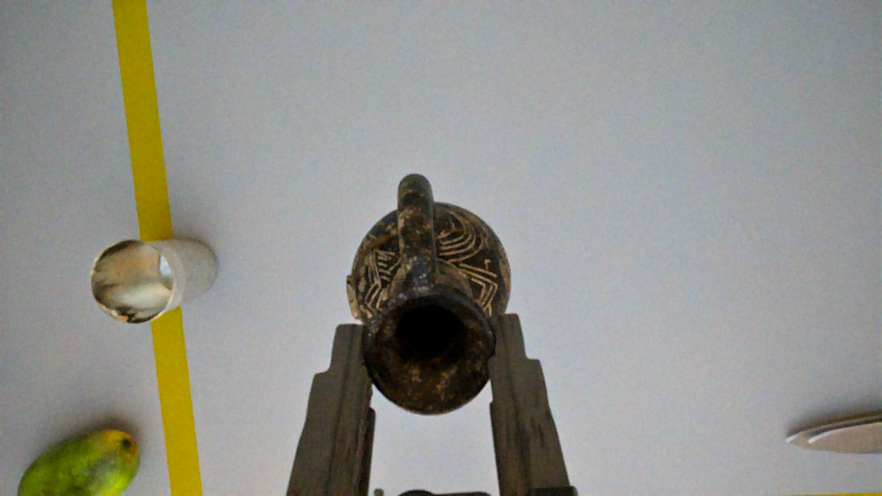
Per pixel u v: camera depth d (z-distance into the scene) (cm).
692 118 49.3
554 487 13.1
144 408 54.0
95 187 52.2
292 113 50.7
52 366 54.0
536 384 15.9
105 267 45.1
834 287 50.2
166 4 50.3
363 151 50.8
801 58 48.5
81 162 52.0
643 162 49.8
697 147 49.5
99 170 52.0
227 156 51.4
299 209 51.5
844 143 49.0
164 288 52.1
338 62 50.1
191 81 50.9
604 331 51.4
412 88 50.1
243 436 53.8
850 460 51.6
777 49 48.5
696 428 51.9
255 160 51.3
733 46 48.6
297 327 52.6
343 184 51.2
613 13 48.8
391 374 18.1
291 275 52.2
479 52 49.5
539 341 51.8
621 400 51.9
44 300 53.4
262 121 50.9
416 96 50.1
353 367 17.0
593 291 51.1
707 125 49.3
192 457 54.2
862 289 50.1
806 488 52.0
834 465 51.7
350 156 50.9
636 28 48.8
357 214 51.4
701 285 50.6
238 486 54.3
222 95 50.9
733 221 50.0
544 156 50.2
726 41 48.6
